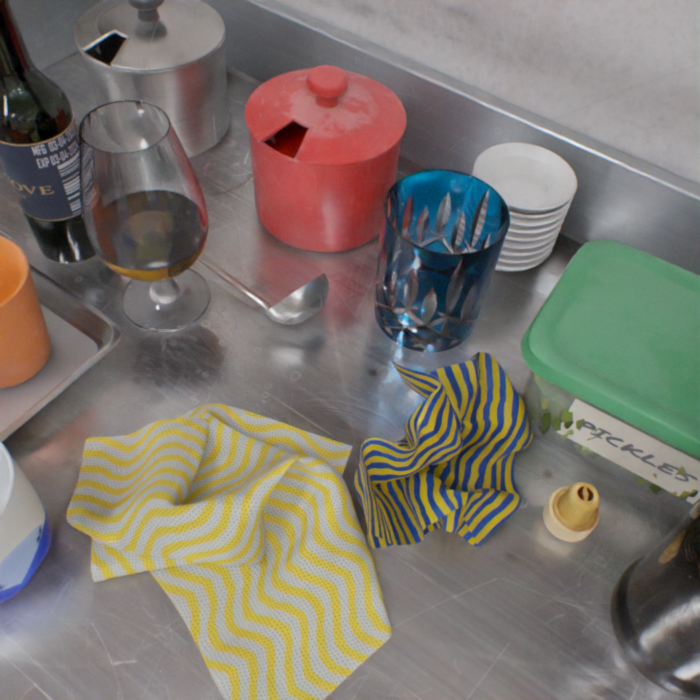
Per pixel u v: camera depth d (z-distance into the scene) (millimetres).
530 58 529
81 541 403
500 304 535
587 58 504
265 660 362
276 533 408
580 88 522
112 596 386
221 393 470
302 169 485
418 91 585
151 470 410
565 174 514
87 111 645
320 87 481
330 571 385
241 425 455
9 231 547
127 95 553
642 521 434
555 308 417
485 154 518
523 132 552
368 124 497
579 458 458
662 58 474
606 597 404
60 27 671
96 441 441
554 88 534
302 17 615
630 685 376
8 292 463
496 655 381
